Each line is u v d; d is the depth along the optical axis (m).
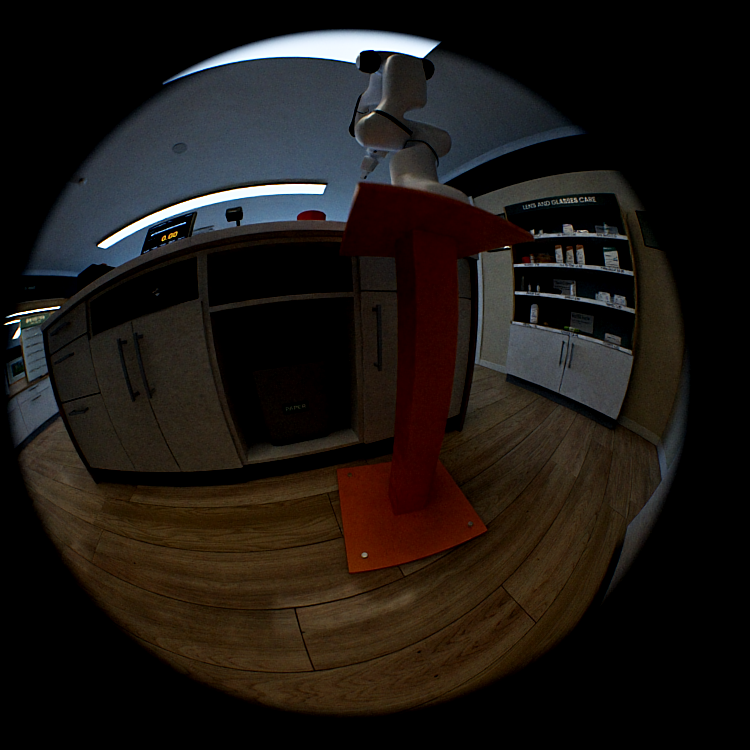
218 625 0.133
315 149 1.220
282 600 0.268
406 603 0.256
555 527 0.283
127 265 0.287
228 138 0.693
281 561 0.390
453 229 0.264
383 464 0.788
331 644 0.153
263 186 1.774
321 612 0.246
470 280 0.730
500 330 1.756
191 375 0.507
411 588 0.298
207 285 0.464
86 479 0.321
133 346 0.398
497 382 1.567
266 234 0.446
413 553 0.397
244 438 0.711
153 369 0.449
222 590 0.248
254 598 0.255
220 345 0.586
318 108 0.585
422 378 0.387
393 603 0.263
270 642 0.133
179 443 0.542
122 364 0.363
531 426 0.864
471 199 1.465
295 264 0.850
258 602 0.246
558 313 1.037
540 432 0.787
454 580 0.287
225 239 0.405
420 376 0.385
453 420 1.002
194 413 0.540
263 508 0.580
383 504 0.591
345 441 0.799
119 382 0.397
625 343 0.416
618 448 0.343
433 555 0.385
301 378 0.712
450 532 0.437
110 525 0.226
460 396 0.908
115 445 0.422
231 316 0.745
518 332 1.313
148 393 0.426
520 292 1.221
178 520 0.432
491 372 1.845
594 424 0.637
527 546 0.285
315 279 1.055
